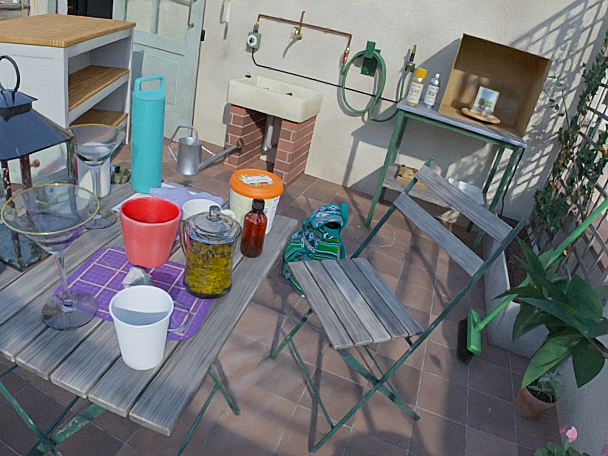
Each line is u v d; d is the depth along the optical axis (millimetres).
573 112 2403
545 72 2066
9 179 550
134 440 1130
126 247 691
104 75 2492
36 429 685
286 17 2792
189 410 1266
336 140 3037
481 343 1841
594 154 1758
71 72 2400
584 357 483
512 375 1687
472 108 2387
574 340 482
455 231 2859
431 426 1388
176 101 3124
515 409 1517
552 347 494
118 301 515
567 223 2146
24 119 574
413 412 1342
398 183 2536
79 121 2584
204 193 987
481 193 2575
